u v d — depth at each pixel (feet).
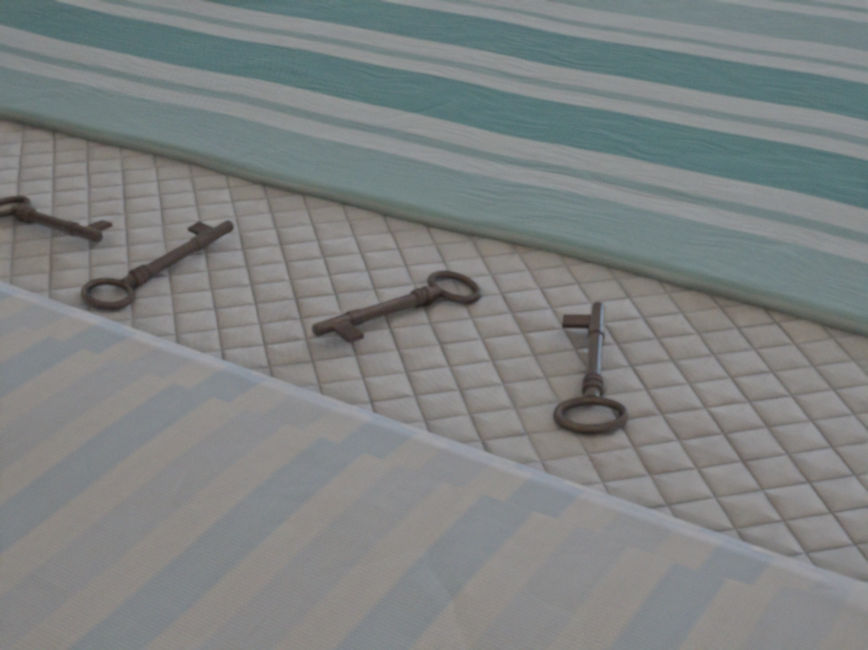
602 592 1.886
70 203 3.063
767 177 3.074
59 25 4.058
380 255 2.826
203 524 2.026
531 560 1.946
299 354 2.506
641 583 1.903
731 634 1.811
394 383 2.419
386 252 2.837
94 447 2.194
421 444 2.202
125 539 2.002
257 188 3.111
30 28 4.040
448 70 3.678
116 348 2.465
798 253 2.758
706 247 2.781
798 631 1.815
